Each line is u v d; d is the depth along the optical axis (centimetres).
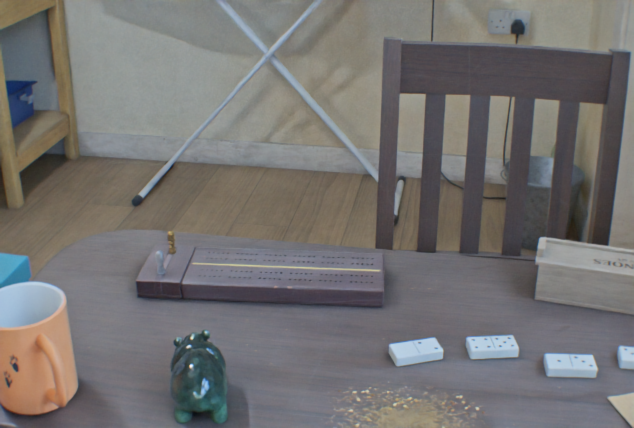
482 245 261.8
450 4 282.4
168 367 77.7
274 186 304.2
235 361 78.7
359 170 314.7
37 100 327.7
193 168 320.2
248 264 91.6
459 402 72.9
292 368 77.7
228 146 320.1
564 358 77.0
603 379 75.6
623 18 213.0
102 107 323.9
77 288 90.9
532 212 251.5
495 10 277.2
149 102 319.3
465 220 134.8
